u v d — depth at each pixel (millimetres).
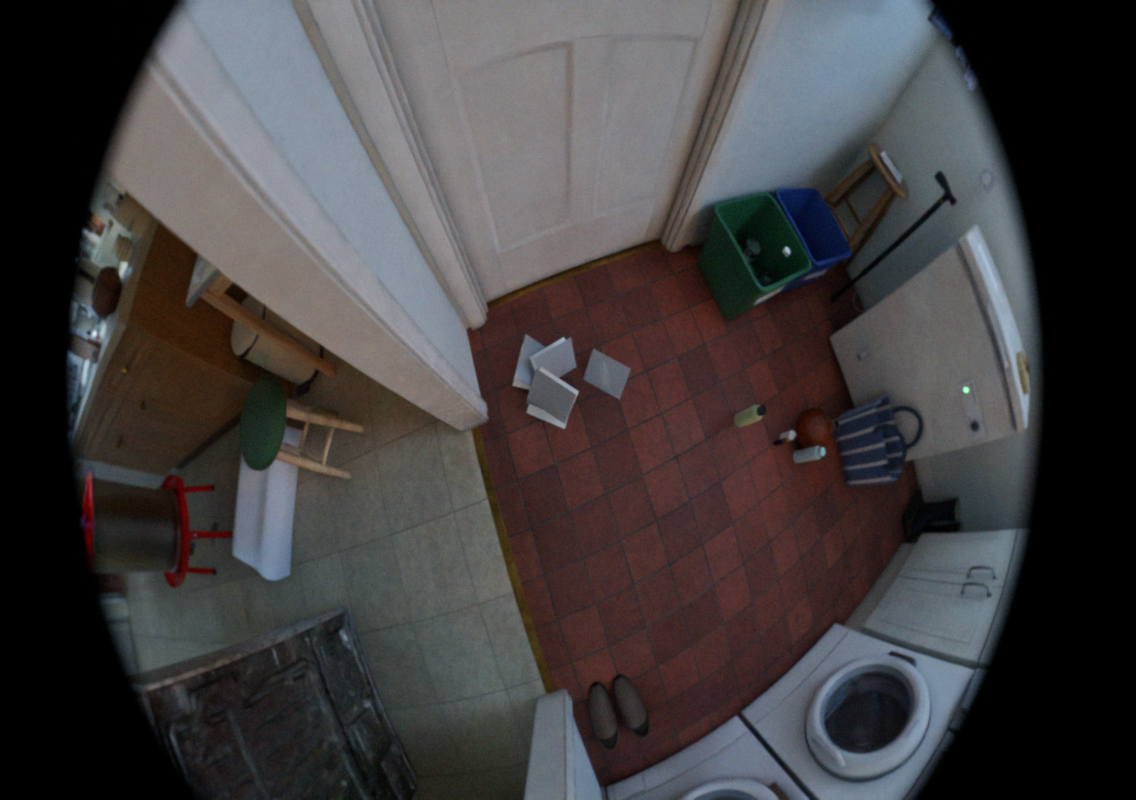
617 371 1080
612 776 751
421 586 956
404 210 623
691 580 938
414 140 510
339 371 1167
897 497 922
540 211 909
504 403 1113
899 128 618
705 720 789
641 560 966
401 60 387
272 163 176
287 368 994
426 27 357
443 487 1044
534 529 1004
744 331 1159
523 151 697
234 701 301
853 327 947
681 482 1025
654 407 1094
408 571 969
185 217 123
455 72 456
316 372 1156
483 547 991
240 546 822
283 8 165
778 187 1052
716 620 893
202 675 256
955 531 589
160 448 728
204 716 203
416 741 790
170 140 74
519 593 949
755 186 1011
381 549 987
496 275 1084
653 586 941
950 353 480
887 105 600
